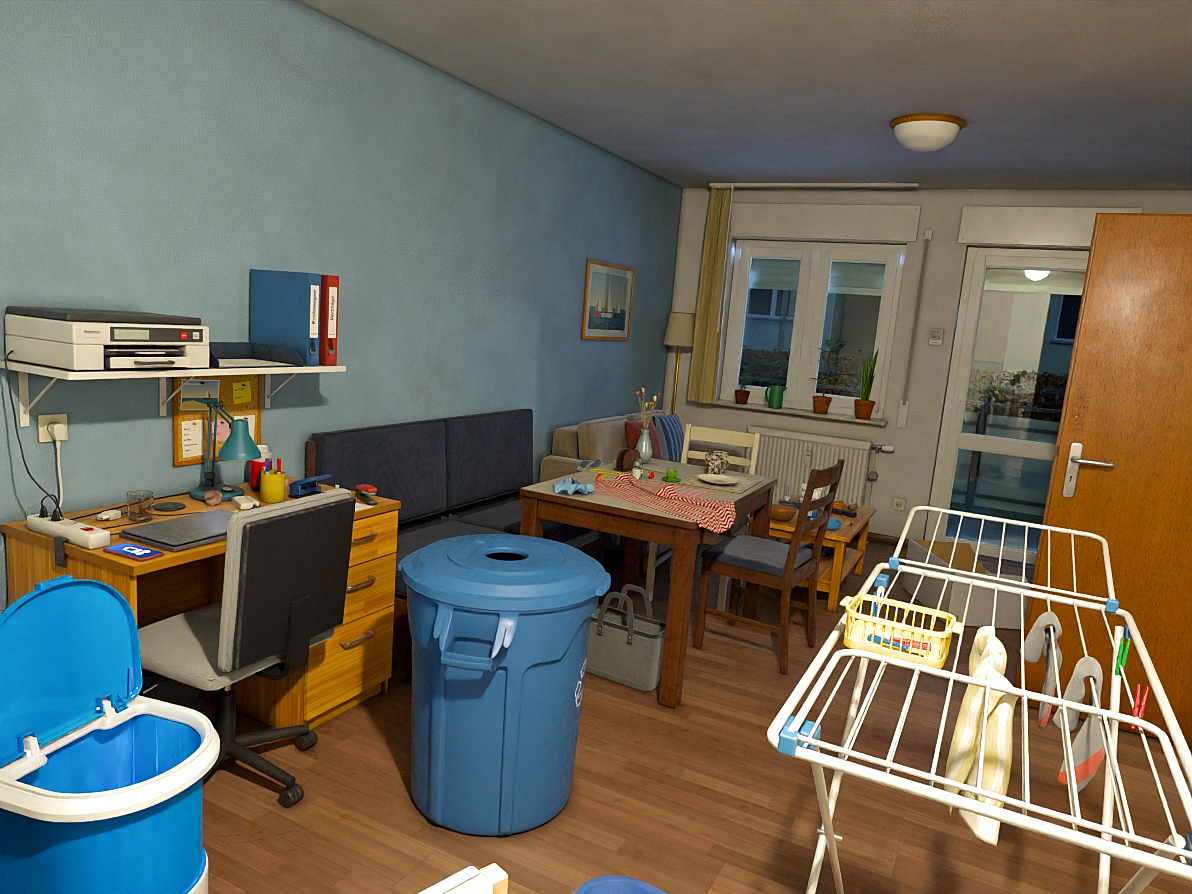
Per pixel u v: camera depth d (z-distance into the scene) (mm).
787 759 2811
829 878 2213
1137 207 5011
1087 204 5127
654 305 6157
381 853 2167
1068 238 5183
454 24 3043
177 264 2675
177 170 2628
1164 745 1159
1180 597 3093
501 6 2823
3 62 2154
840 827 2447
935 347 5617
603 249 5299
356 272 3389
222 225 2801
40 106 2247
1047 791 2742
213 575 2809
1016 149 4243
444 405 4046
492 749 2205
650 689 3239
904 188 5580
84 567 2152
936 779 1024
